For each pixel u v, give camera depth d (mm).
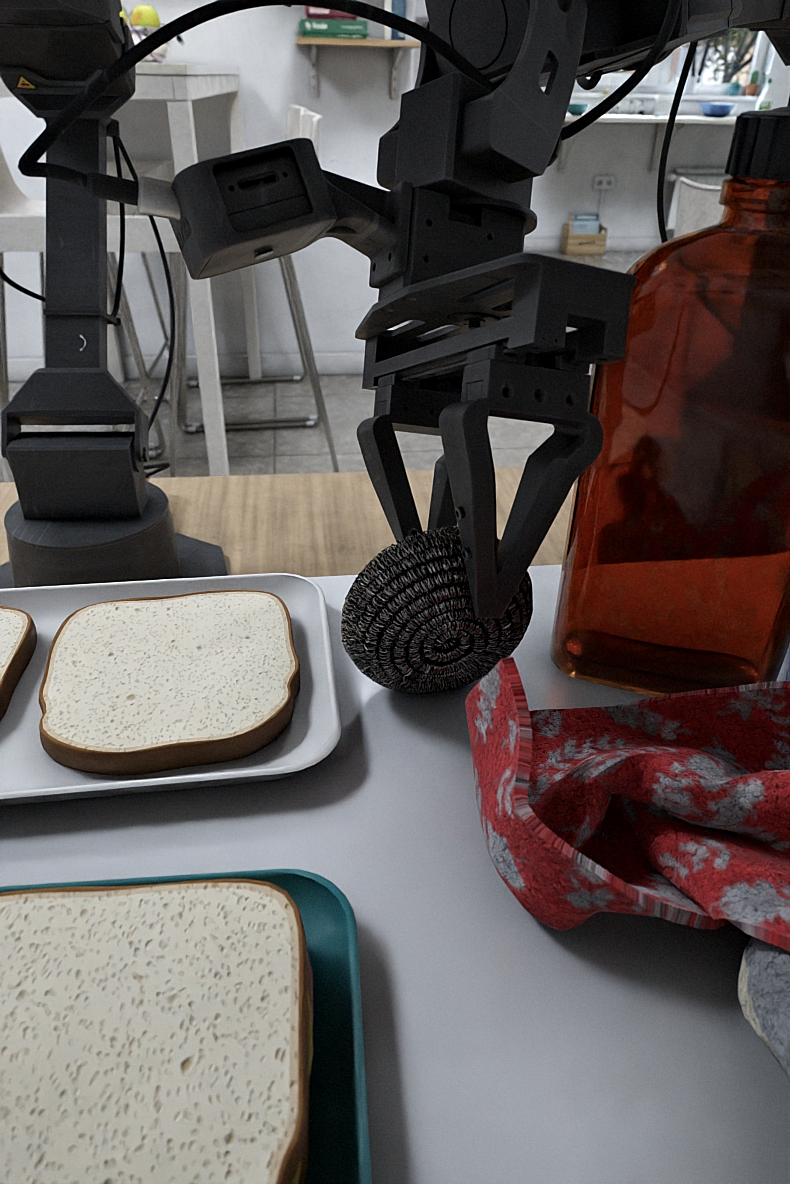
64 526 610
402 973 234
